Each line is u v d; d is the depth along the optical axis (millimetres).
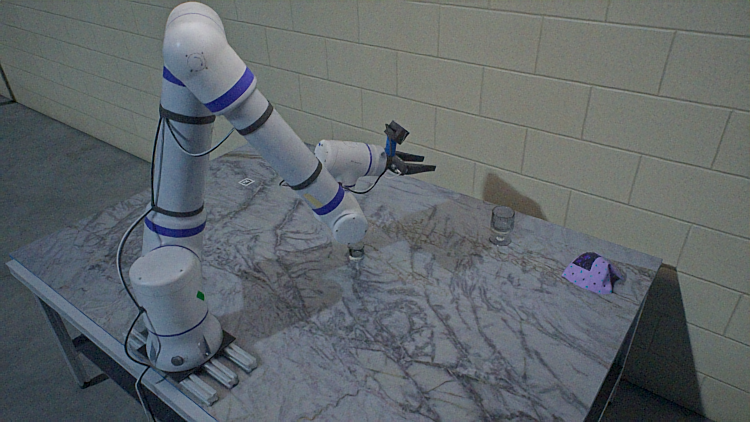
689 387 2072
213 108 1146
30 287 1809
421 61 2165
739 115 1568
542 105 1927
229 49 1120
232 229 2012
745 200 1659
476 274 1742
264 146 1224
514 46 1894
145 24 3304
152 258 1338
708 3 1496
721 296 1837
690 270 1863
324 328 1555
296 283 1731
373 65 2329
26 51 4642
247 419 1302
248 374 1419
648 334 2078
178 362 1370
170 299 1290
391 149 1500
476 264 1787
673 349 2041
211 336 1423
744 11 1456
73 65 4194
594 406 1869
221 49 1094
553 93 1882
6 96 5482
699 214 1760
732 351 1901
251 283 1739
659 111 1695
